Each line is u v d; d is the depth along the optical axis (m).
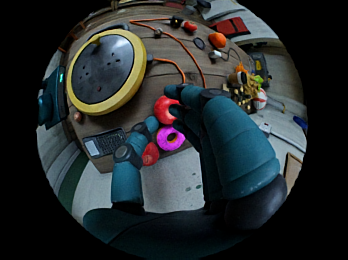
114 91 0.143
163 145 0.270
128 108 0.229
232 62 0.331
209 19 0.738
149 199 0.167
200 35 0.224
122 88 0.148
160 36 0.185
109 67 0.121
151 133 0.096
